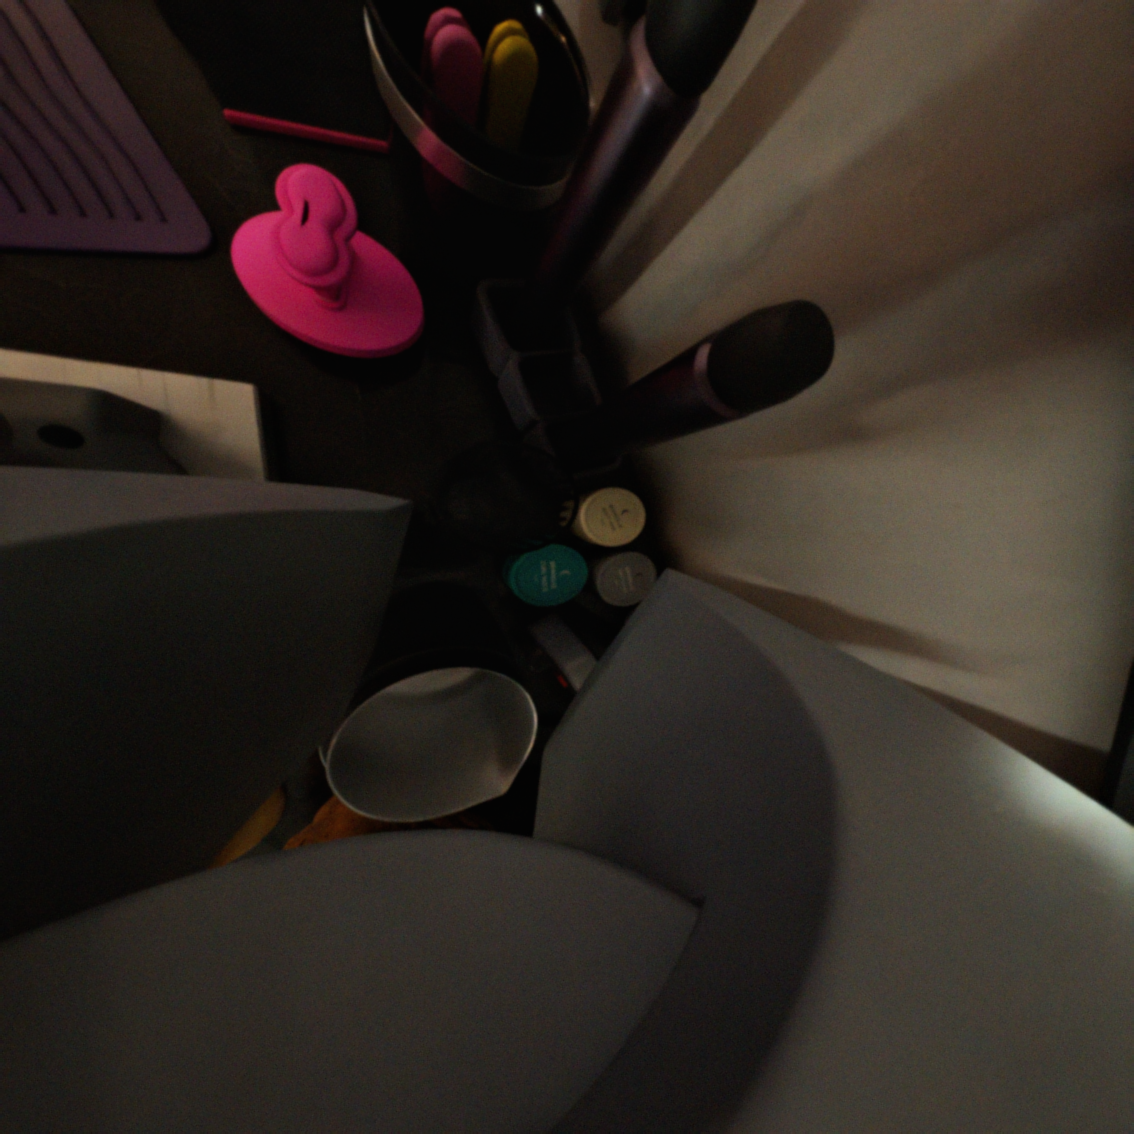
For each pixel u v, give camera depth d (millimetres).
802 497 183
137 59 137
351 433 187
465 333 206
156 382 140
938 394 122
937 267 109
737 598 63
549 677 268
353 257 149
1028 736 147
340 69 162
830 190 121
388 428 194
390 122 127
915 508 143
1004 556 127
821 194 123
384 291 158
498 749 162
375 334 162
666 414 119
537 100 147
